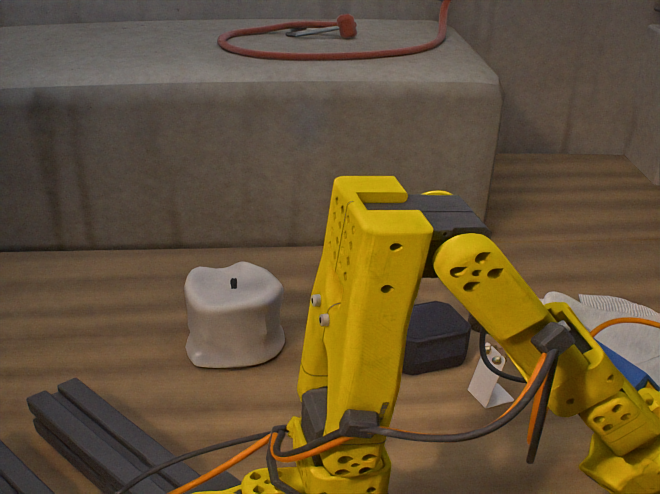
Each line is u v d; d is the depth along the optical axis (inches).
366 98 29.31
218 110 29.08
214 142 29.83
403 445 23.00
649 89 38.64
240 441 16.69
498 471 22.08
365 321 12.37
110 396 24.51
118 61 29.88
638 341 27.12
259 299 24.50
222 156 30.19
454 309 26.51
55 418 21.39
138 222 31.60
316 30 32.63
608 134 41.73
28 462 21.84
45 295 29.22
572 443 23.07
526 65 39.13
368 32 33.99
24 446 22.39
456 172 31.32
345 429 12.94
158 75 28.89
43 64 29.63
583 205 36.57
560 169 39.98
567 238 33.83
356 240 11.90
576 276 31.20
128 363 25.96
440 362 25.80
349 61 30.19
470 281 12.09
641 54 39.09
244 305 24.34
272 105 29.13
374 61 30.28
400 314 12.48
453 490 21.45
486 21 37.64
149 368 25.78
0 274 30.37
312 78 29.13
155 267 31.11
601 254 32.73
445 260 11.94
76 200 30.80
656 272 31.57
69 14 35.91
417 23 35.66
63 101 28.47
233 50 30.65
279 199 31.47
